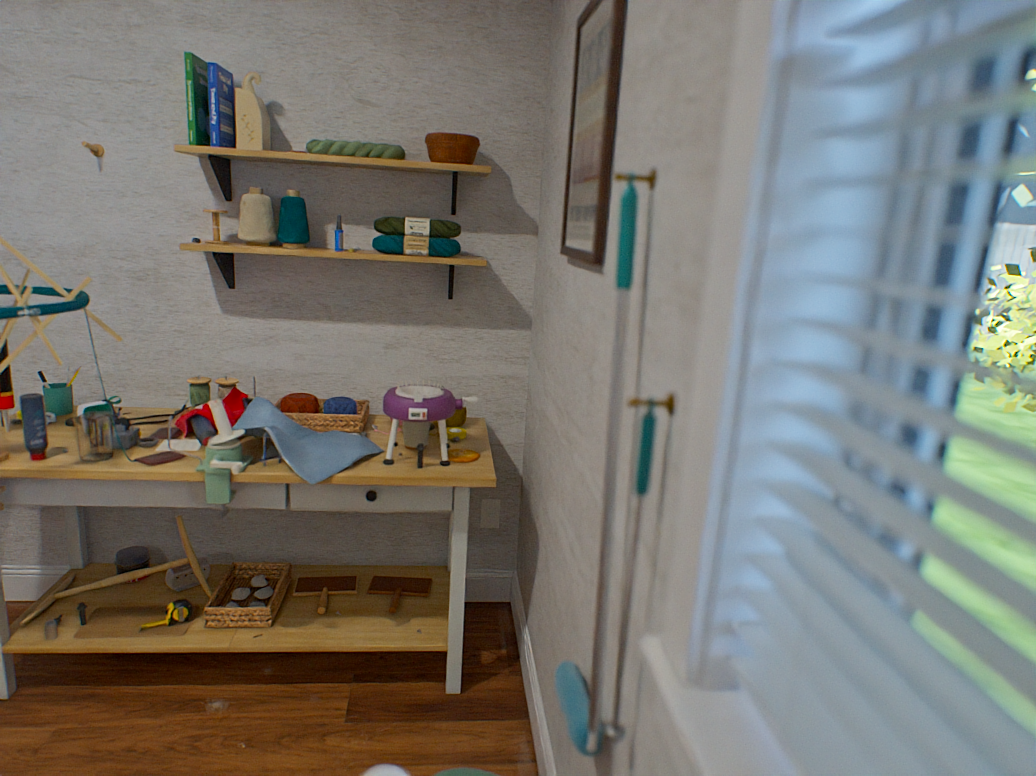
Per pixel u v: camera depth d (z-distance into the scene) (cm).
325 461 191.9
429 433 226.0
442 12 219.2
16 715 196.5
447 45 221.6
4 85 212.5
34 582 250.2
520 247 239.3
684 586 82.4
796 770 64.0
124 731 193.1
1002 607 41.8
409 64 221.9
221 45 215.5
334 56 219.3
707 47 86.2
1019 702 40.1
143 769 180.7
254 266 232.4
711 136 83.9
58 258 225.9
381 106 224.1
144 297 231.4
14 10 208.0
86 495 190.6
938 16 64.0
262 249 211.8
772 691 73.4
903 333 68.6
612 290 130.4
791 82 65.6
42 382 234.9
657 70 106.8
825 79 65.8
